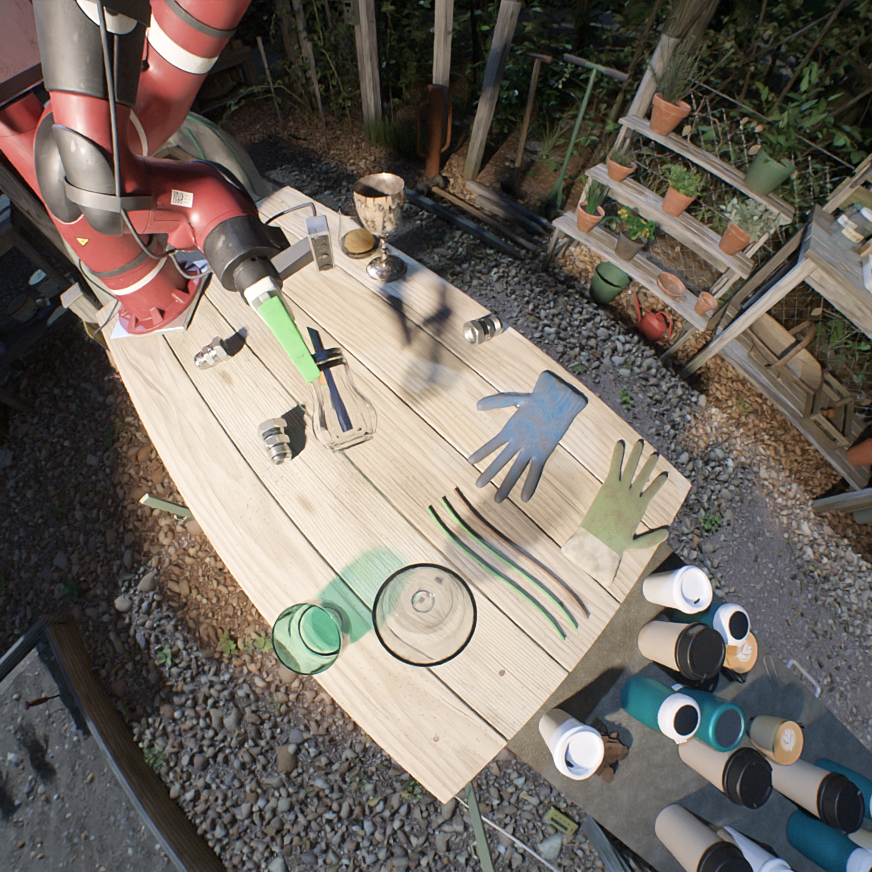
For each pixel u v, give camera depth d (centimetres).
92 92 16.6
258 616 105.2
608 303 157.8
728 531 115.8
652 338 147.5
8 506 114.9
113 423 133.6
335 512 45.3
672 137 104.8
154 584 107.9
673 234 140.3
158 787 77.5
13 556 105.9
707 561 110.8
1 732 73.2
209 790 81.1
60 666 82.8
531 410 49.9
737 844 32.7
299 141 234.5
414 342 55.7
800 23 91.9
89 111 17.4
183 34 27.0
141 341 56.7
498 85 141.3
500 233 180.5
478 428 50.0
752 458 129.6
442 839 77.2
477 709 35.9
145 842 65.3
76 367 145.4
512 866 73.6
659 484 45.7
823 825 31.3
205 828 74.6
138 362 54.8
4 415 130.5
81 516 116.0
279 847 73.8
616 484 45.7
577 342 147.3
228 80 267.9
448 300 59.3
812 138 196.6
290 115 260.4
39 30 13.0
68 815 65.7
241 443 48.9
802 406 111.6
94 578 107.0
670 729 35.6
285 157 221.6
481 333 52.2
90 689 85.4
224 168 32.1
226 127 258.2
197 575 110.6
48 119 24.3
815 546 111.9
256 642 102.8
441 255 170.1
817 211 81.2
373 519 45.1
